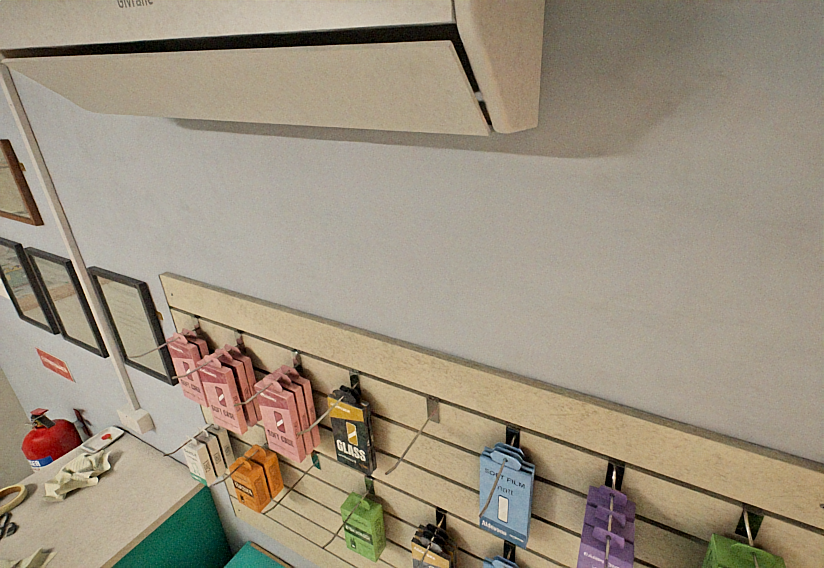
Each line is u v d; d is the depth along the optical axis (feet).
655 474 1.838
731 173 1.360
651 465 1.809
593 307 1.734
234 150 2.335
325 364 2.564
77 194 3.285
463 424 2.224
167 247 2.990
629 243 1.579
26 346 5.207
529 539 2.320
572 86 1.473
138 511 3.799
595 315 1.743
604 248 1.627
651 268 1.576
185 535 4.031
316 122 1.538
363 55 1.076
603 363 1.806
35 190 3.577
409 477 2.600
